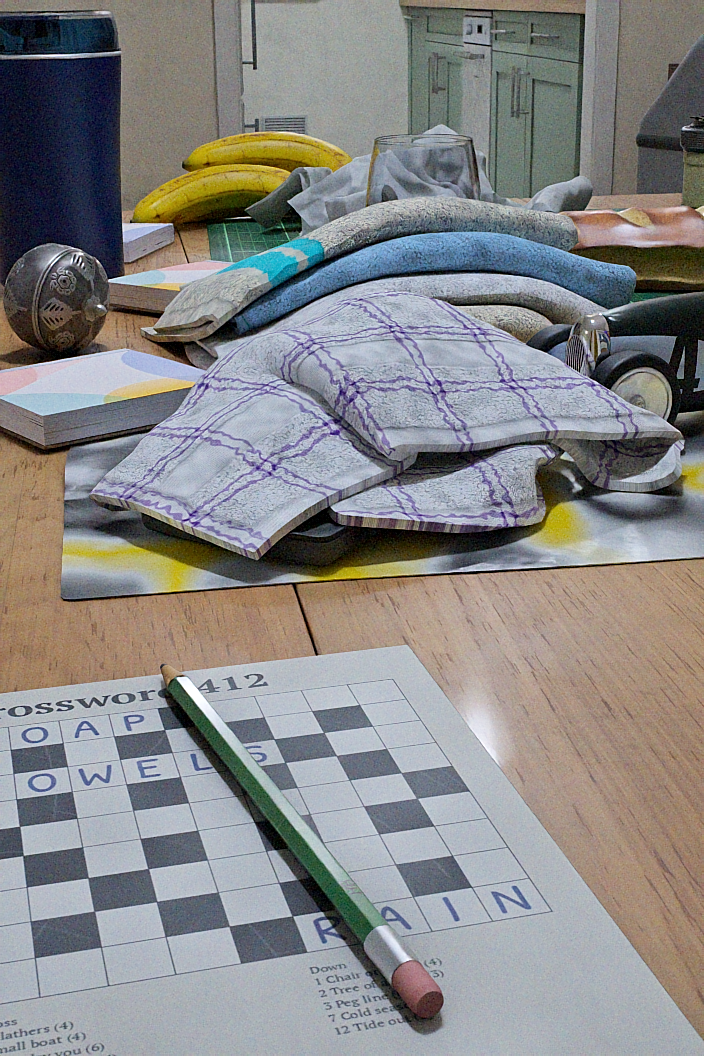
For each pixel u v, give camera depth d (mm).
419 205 845
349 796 382
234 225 1323
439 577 535
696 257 1003
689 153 1261
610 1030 295
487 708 437
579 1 4482
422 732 415
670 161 3432
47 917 334
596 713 433
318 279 814
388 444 571
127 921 332
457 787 386
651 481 609
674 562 546
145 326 942
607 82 4308
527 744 416
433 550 558
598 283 846
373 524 545
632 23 4277
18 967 317
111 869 352
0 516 602
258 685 444
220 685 444
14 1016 301
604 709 436
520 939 324
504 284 805
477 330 649
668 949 327
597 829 374
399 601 514
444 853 357
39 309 838
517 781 397
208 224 1331
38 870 352
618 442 637
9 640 487
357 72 7262
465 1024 298
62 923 331
